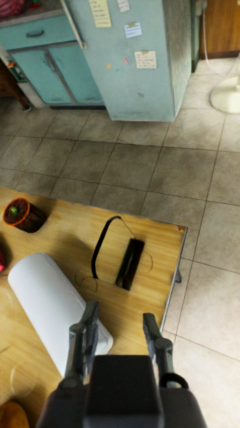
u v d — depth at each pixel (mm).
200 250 1256
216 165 1453
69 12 1172
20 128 2290
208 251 1241
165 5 1056
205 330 1090
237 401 951
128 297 538
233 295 1118
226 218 1289
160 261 552
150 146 1683
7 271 673
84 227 660
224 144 1503
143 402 88
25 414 481
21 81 2082
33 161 2007
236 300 1105
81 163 1819
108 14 1116
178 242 559
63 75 1761
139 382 98
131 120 1762
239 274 1149
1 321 609
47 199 750
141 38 1173
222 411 951
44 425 99
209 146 1531
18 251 693
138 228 607
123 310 529
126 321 517
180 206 1404
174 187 1474
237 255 1190
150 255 566
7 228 748
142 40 1181
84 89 1823
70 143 1963
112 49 1280
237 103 1564
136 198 1524
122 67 1364
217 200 1351
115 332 514
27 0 1525
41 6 1398
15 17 1450
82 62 1595
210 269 1199
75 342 164
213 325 1089
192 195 1412
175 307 1171
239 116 1564
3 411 471
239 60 1795
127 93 1533
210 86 1766
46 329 447
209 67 1861
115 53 1297
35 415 490
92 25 1194
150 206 1466
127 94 1541
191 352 1069
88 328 188
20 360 550
